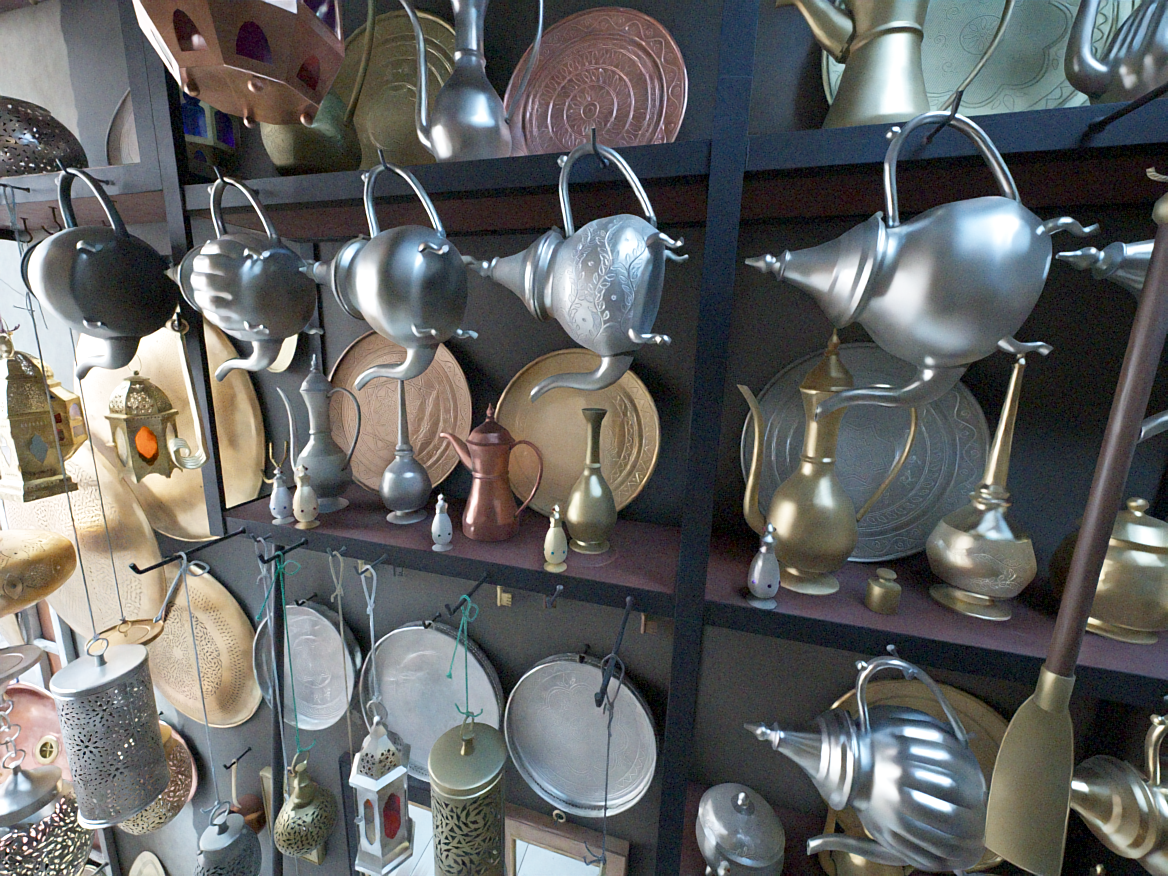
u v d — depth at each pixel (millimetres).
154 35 390
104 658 819
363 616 944
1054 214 529
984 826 387
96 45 874
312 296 592
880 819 415
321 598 969
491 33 668
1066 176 422
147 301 637
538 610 822
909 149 386
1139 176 417
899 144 357
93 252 576
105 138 909
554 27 635
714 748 773
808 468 531
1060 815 345
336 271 479
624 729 792
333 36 401
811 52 566
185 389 971
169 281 659
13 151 782
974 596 506
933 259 326
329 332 842
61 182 617
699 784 786
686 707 533
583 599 550
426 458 794
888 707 464
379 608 928
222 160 776
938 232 329
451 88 539
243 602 1040
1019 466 582
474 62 554
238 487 949
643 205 418
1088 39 409
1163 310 285
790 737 465
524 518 733
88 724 780
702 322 453
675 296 662
